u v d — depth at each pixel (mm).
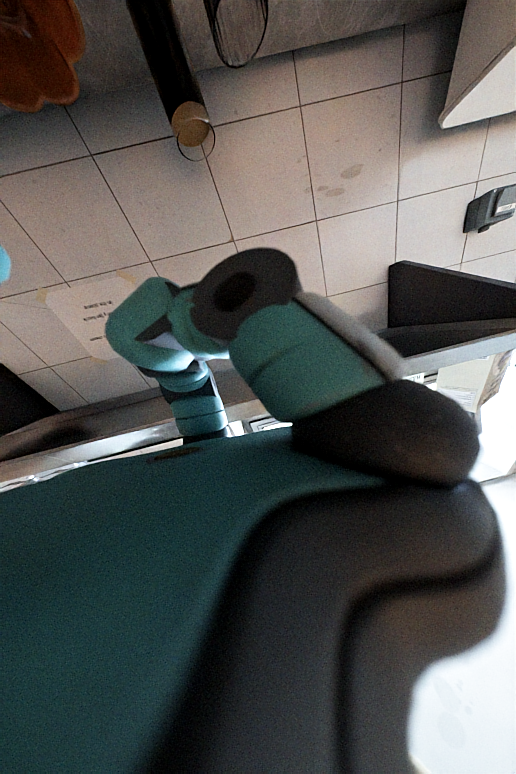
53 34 199
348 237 417
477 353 235
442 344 330
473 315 347
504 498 1059
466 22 259
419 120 343
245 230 386
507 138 372
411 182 385
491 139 370
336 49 291
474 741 522
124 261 383
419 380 479
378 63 304
